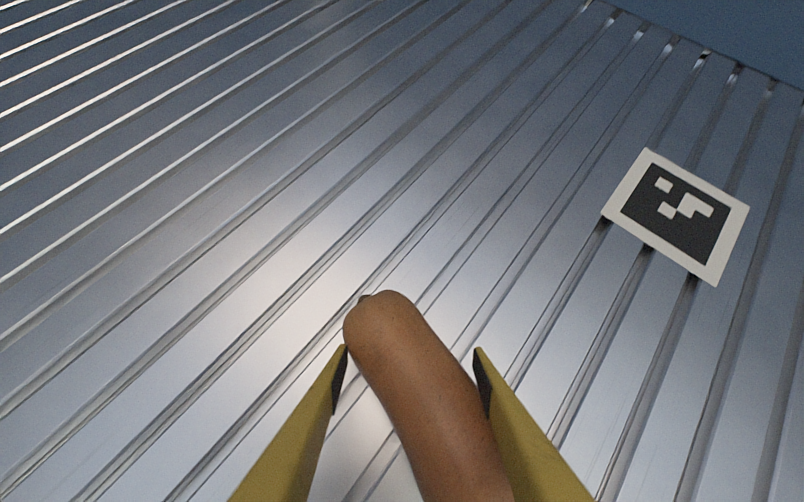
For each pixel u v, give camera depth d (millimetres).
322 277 230
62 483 172
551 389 207
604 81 360
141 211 244
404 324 174
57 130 271
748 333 232
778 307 242
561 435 199
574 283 244
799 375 221
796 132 337
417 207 260
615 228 263
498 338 219
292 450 104
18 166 254
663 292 241
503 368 211
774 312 240
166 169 262
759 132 323
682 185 287
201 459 181
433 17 372
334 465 183
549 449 107
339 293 226
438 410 153
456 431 148
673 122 321
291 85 311
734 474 193
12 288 214
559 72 350
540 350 217
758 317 237
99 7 343
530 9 391
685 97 340
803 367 224
